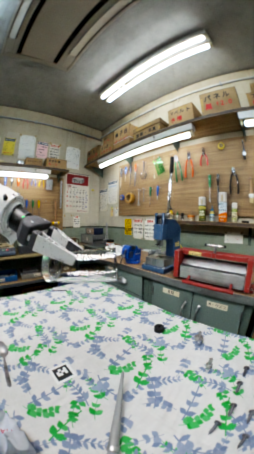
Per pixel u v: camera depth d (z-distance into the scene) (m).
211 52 0.673
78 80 1.089
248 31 0.323
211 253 0.704
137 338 0.510
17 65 0.658
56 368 0.334
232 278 0.606
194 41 0.569
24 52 0.545
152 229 1.629
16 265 1.506
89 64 0.903
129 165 1.710
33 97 1.167
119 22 0.496
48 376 0.298
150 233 1.650
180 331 0.539
